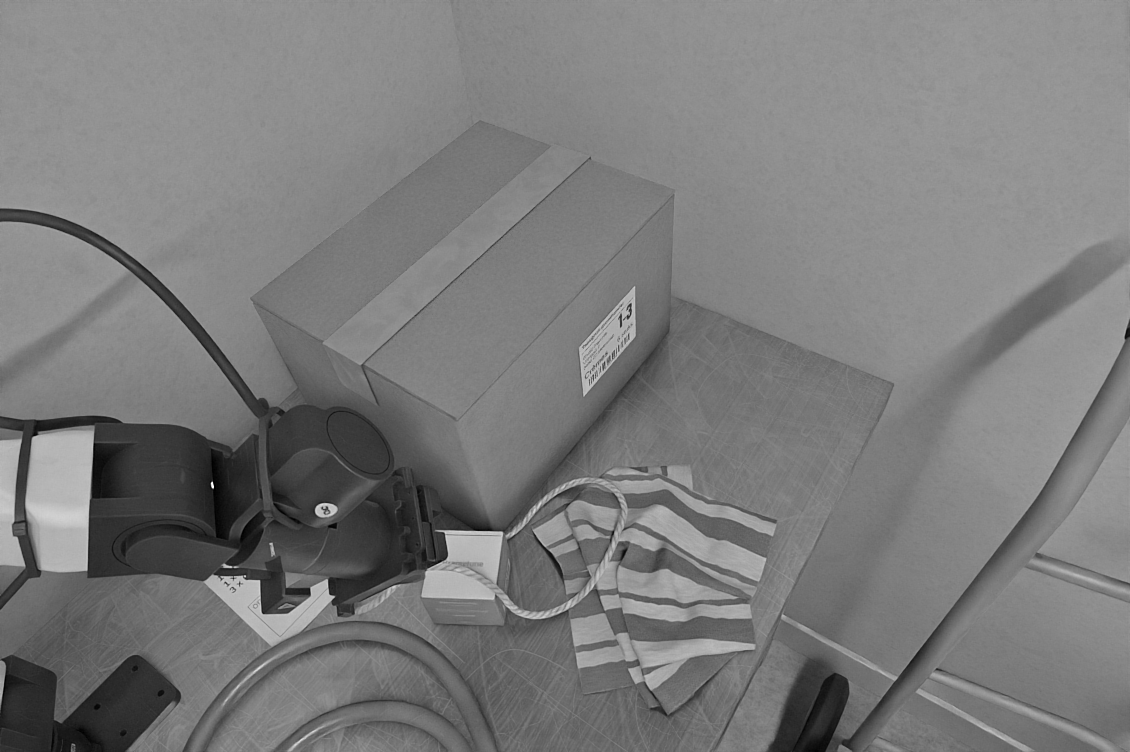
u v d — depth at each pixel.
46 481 0.395
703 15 0.722
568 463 0.813
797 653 1.525
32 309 0.624
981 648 1.179
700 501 0.768
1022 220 0.684
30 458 0.400
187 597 0.744
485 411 0.634
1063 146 0.623
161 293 0.402
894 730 1.423
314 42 0.753
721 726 0.638
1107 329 0.709
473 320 0.666
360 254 0.733
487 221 0.749
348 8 0.771
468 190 0.785
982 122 0.646
